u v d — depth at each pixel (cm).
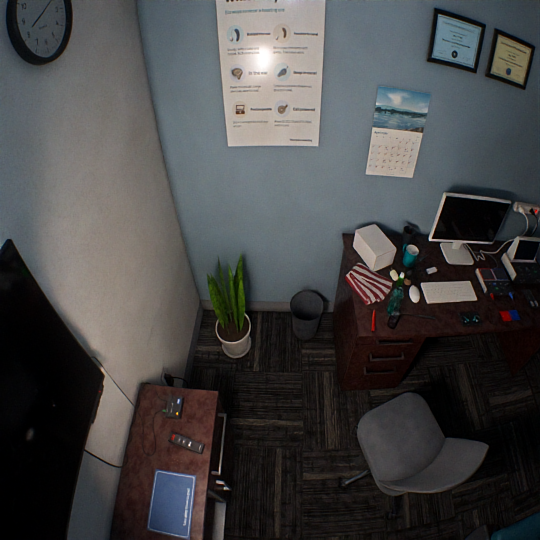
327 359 215.8
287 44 119.3
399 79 127.8
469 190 165.8
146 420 119.0
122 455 107.3
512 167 151.8
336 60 124.3
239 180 168.2
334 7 108.3
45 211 69.8
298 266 212.0
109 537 84.6
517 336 193.4
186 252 203.7
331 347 222.3
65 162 77.1
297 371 209.9
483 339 221.0
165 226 165.2
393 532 137.7
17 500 40.1
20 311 52.5
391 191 170.3
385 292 156.8
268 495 155.6
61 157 74.8
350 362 169.2
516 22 97.0
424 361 211.7
